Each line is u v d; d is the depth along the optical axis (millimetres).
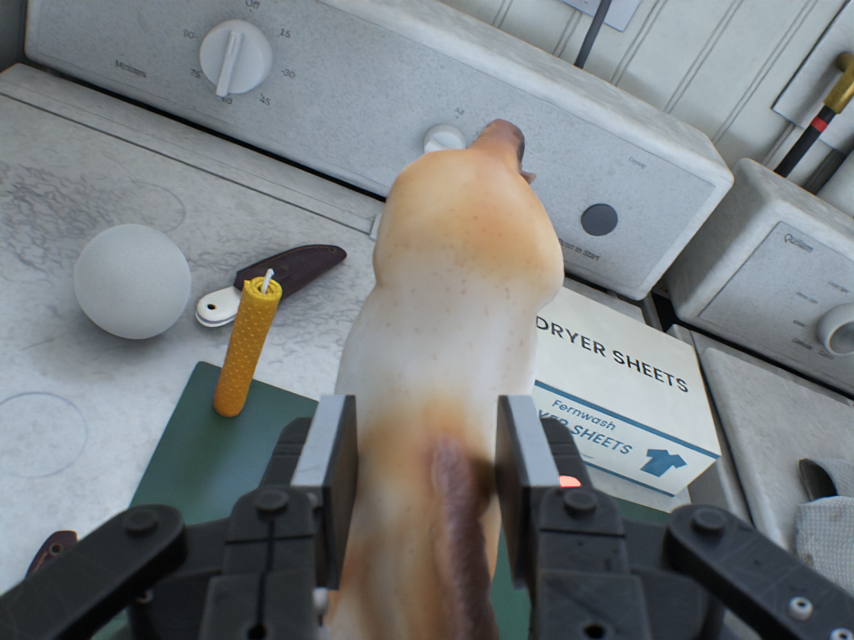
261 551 83
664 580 86
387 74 542
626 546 92
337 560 106
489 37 569
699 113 778
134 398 356
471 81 542
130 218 461
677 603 87
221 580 71
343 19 513
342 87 551
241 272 455
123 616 269
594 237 633
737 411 573
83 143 500
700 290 673
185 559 87
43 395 331
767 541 84
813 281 648
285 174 589
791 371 868
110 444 329
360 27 517
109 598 74
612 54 741
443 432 136
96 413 339
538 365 438
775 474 525
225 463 351
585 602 68
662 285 950
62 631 67
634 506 461
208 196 519
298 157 600
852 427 652
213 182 535
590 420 445
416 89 549
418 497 126
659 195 599
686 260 715
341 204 591
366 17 514
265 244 505
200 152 559
